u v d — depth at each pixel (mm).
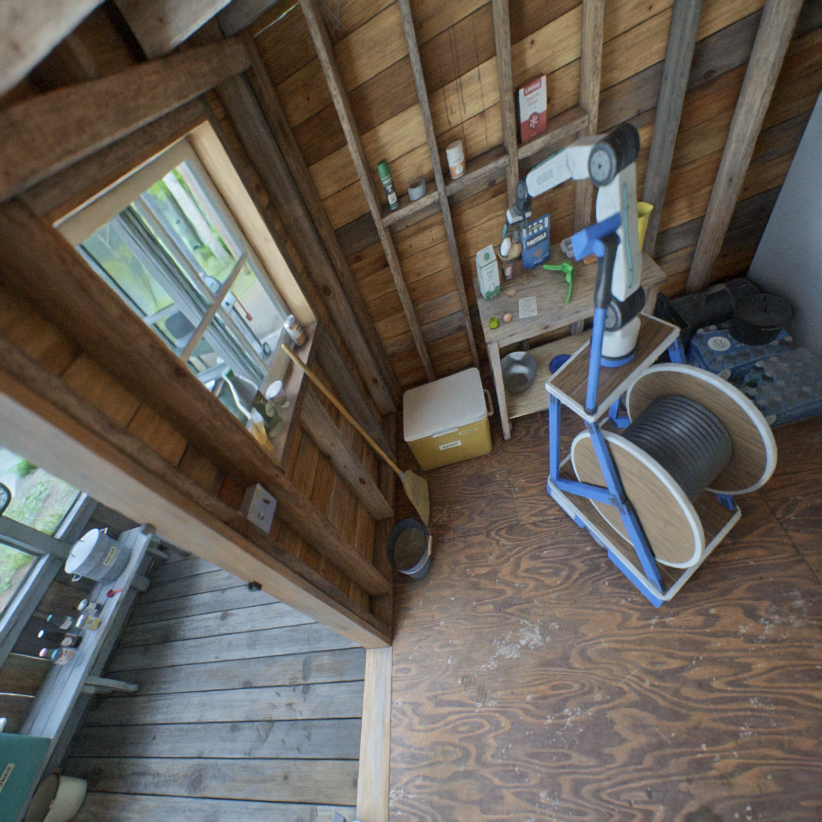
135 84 843
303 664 1975
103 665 2490
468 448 2215
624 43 1494
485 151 1765
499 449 2254
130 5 878
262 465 1099
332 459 1797
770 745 1174
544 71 1555
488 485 2141
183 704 2138
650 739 1289
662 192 1755
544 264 1865
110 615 2242
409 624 1866
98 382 800
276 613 2235
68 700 1982
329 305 2130
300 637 2076
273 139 1582
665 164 1671
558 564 1740
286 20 1449
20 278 660
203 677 2187
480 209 1951
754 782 1145
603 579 1628
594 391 1150
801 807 1084
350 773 1600
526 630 1638
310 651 2003
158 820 1820
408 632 1845
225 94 1447
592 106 1522
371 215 1974
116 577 2417
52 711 1988
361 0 1410
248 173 1571
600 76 1456
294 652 2038
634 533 1344
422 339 2500
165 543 2725
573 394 1295
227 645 2248
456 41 1491
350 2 1414
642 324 1350
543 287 1762
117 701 2348
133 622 2706
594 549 1713
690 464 1212
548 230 1783
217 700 2063
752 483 1255
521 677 1546
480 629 1717
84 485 726
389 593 1961
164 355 829
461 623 1767
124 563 2450
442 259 2151
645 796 1219
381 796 1507
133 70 845
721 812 1138
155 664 2394
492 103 1632
